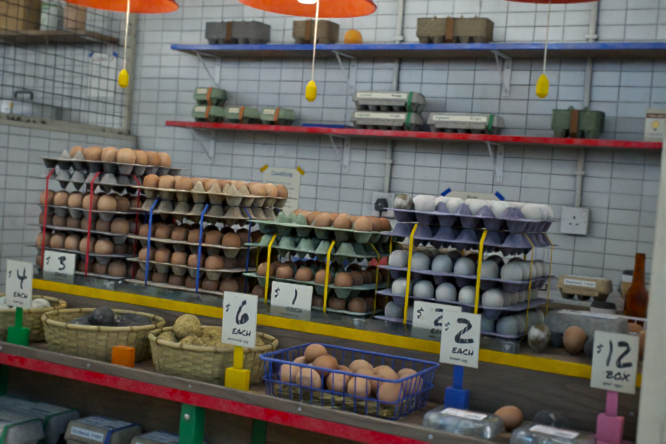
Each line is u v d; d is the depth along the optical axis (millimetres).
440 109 3335
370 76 3466
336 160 3531
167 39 3910
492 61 3245
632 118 3023
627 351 1594
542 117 3161
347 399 1674
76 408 2255
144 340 1986
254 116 3594
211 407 1737
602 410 1680
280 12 2148
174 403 2117
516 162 3203
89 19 4112
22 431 2048
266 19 3681
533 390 1739
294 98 3619
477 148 3269
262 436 2005
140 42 3978
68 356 1905
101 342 1934
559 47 2944
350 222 2008
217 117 3677
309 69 3588
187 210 2207
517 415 1643
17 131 3403
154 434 2054
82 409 2246
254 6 2100
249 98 3717
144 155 2337
